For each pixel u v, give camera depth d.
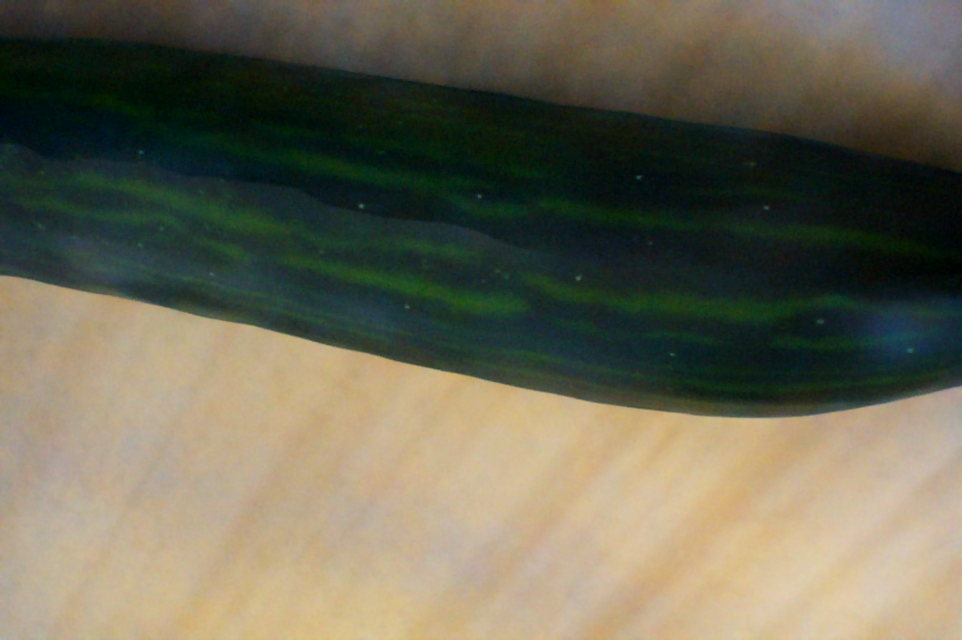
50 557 0.271
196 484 0.248
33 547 0.271
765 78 0.179
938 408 0.194
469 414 0.221
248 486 0.244
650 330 0.158
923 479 0.201
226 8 0.198
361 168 0.166
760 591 0.220
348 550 0.244
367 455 0.232
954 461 0.198
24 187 0.178
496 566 0.235
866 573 0.212
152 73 0.182
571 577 0.231
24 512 0.267
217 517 0.251
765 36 0.176
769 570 0.218
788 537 0.213
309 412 0.231
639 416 0.211
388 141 0.167
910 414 0.196
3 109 0.179
